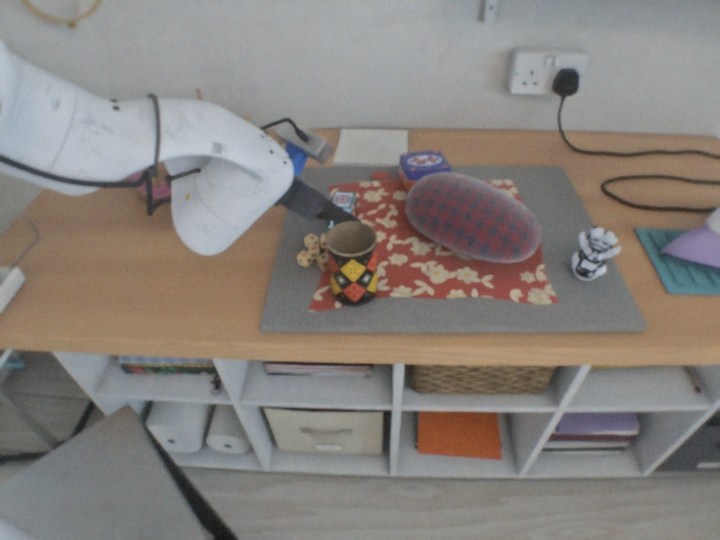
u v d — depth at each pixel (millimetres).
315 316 607
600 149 931
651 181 841
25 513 559
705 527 1176
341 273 575
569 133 984
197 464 1287
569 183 817
